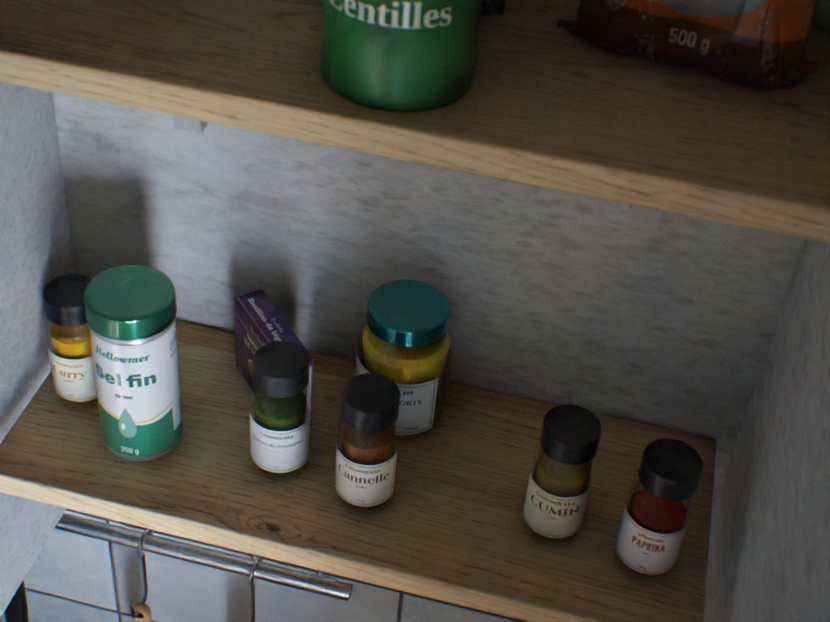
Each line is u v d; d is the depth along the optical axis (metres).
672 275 0.891
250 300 0.948
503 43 0.706
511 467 0.933
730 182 0.612
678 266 0.885
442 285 0.948
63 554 1.275
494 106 0.653
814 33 0.742
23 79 0.670
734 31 0.665
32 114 0.898
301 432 0.881
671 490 0.799
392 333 0.882
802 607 0.619
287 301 0.996
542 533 0.869
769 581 0.718
